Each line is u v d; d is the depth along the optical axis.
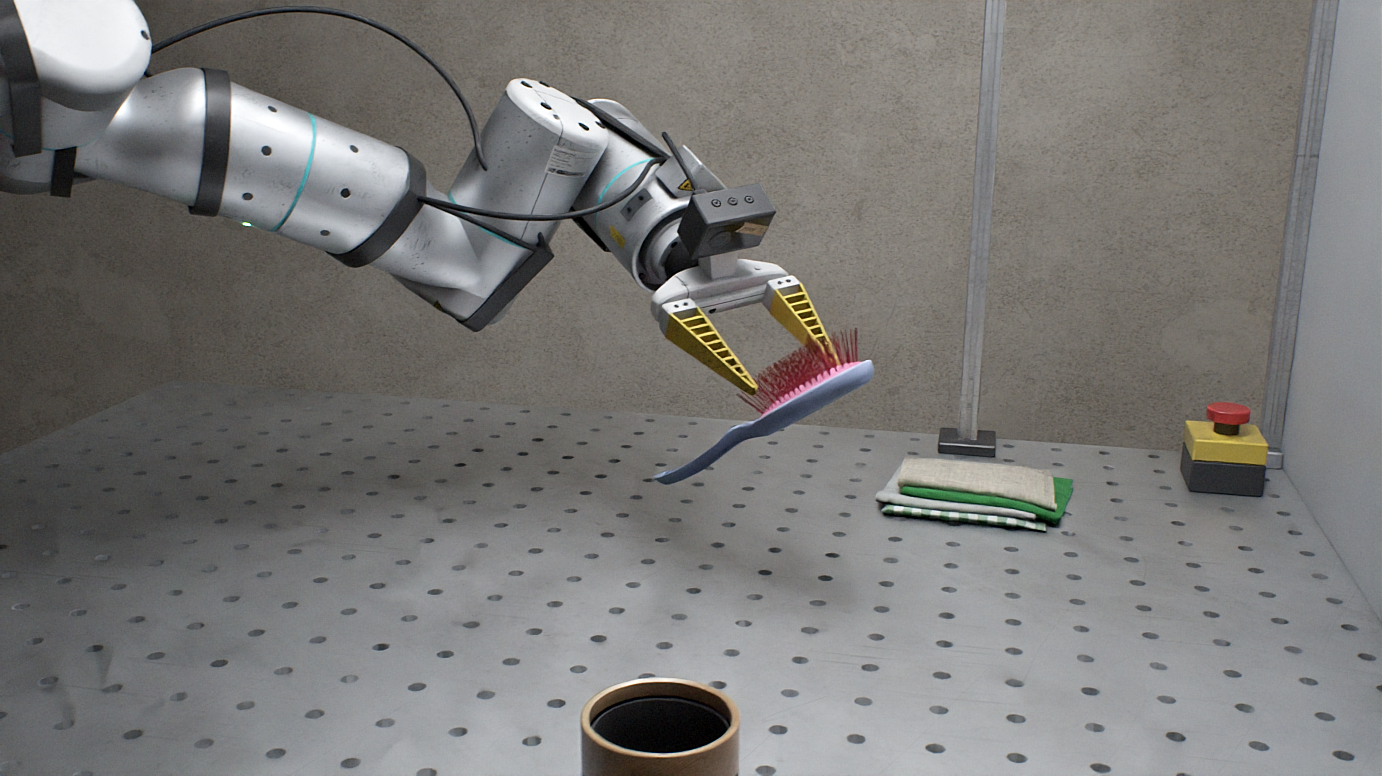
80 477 1.332
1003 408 1.971
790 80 1.917
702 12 1.920
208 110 1.021
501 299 1.200
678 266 1.133
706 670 0.946
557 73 1.989
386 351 2.167
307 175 1.070
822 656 0.968
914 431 2.009
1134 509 1.266
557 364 2.107
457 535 1.190
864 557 1.148
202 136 1.021
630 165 1.178
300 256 2.157
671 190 1.138
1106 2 1.800
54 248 2.253
